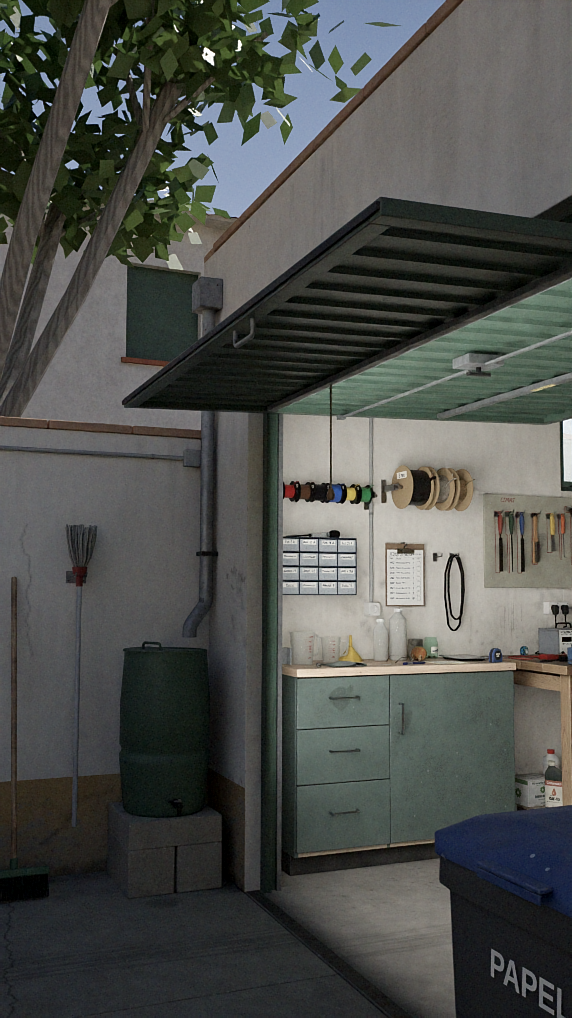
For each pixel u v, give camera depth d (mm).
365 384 3611
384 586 4864
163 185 7115
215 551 4452
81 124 6376
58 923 3571
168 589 4434
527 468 5253
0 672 4125
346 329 2832
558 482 5326
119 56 5699
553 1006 1271
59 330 5805
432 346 3078
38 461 4251
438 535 5007
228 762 4185
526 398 4029
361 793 4251
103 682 4290
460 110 2619
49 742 4182
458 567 5039
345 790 4223
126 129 5911
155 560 4421
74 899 3845
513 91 2394
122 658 4330
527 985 1316
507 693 4580
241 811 4009
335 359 3227
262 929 3519
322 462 4782
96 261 5928
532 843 1366
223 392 3755
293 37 5999
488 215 1932
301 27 6280
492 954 1391
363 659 4756
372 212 1851
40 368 5748
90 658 4275
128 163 6060
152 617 4396
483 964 1415
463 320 2648
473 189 2546
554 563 5240
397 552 4869
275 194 3896
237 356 3122
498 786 4524
